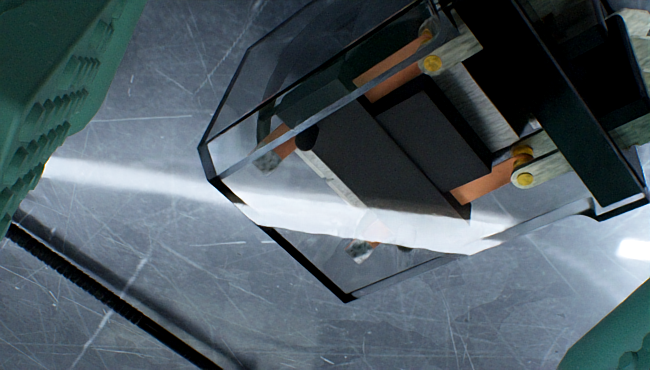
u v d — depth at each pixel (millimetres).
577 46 72
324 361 185
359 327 171
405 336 170
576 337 158
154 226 159
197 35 121
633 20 96
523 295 152
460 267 149
